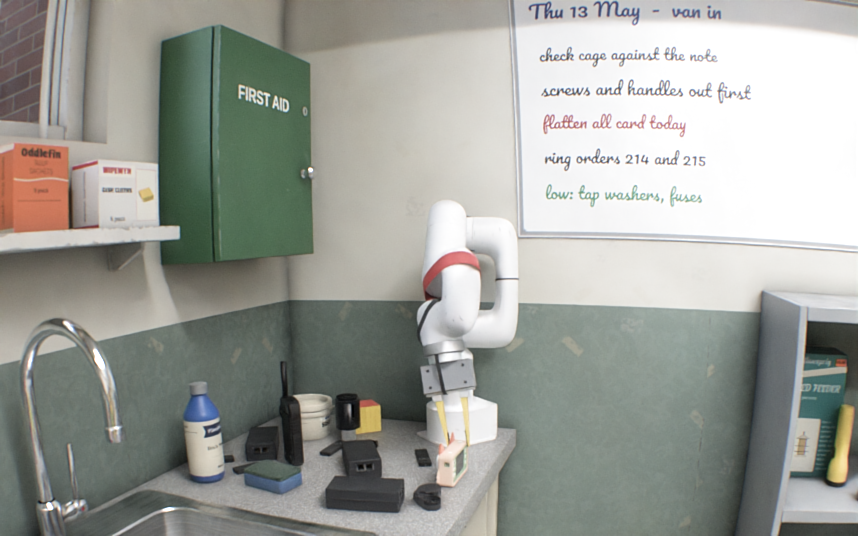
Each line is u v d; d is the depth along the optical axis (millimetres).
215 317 1338
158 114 1102
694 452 1332
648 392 1349
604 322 1358
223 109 1065
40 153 759
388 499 1007
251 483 1125
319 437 1408
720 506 1328
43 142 849
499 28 1306
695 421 1320
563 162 1318
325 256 1569
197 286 1272
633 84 1226
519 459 1487
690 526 1362
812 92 1075
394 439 1398
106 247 1016
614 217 1302
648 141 1241
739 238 1209
